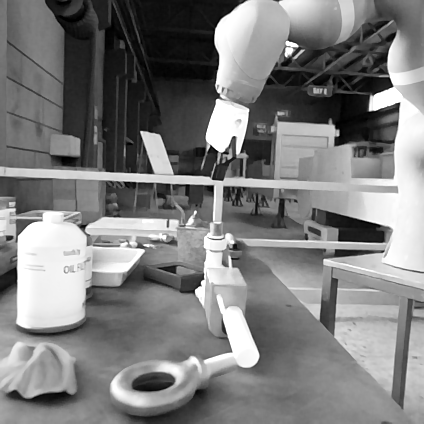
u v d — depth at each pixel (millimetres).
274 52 872
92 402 415
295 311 731
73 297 592
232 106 931
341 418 407
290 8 931
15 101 7826
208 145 1019
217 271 624
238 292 581
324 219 6561
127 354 527
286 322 672
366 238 6314
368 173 6895
